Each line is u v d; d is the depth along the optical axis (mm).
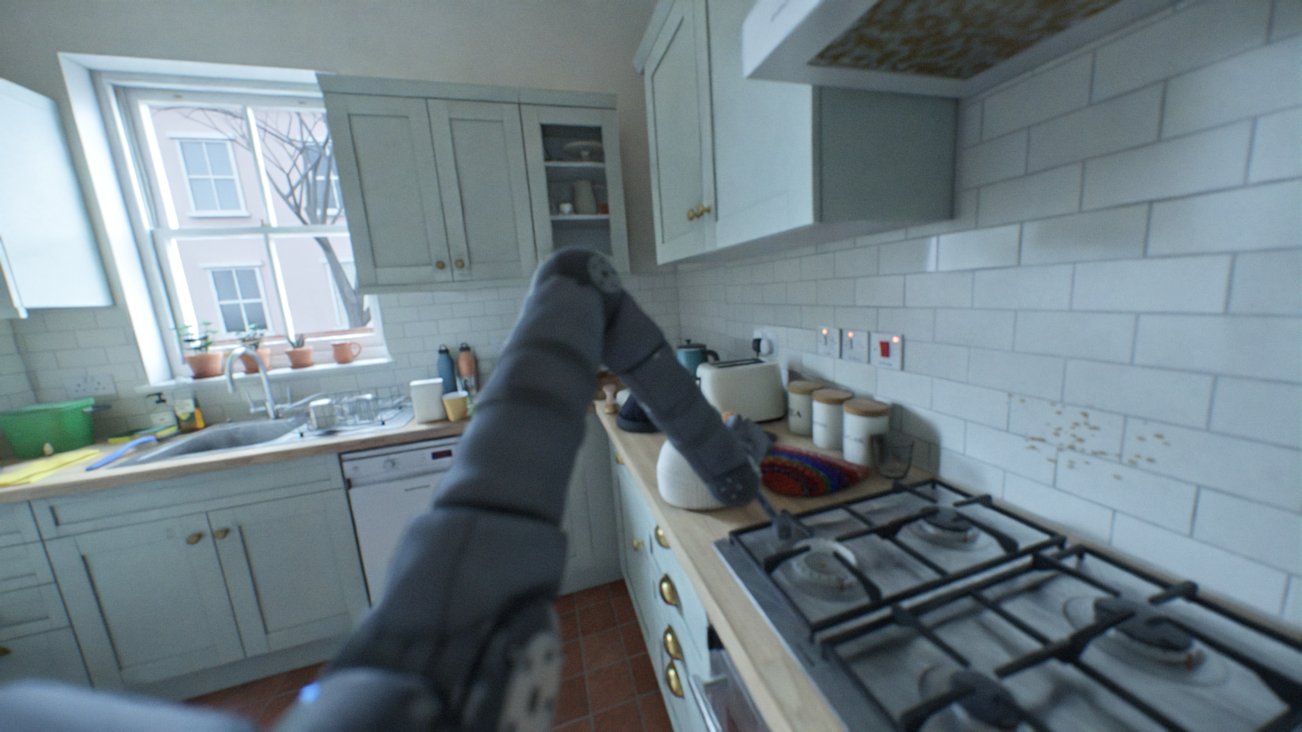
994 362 748
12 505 1210
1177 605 504
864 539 673
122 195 1684
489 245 1732
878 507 763
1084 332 620
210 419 1781
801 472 846
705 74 1022
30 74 1495
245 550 1405
